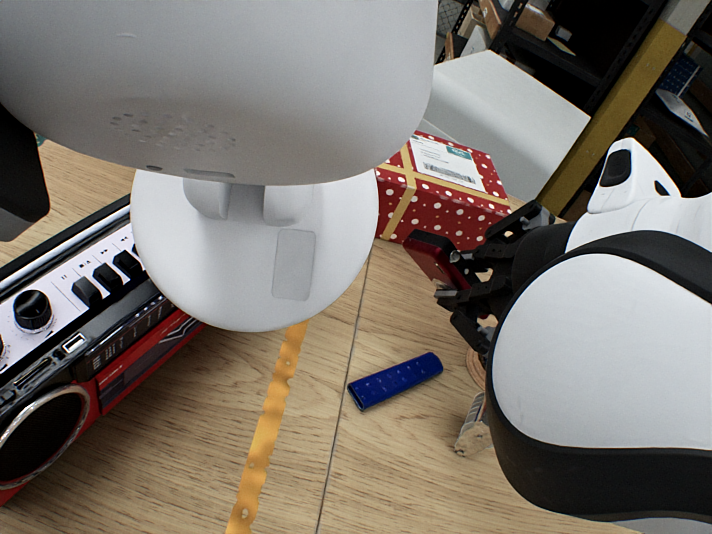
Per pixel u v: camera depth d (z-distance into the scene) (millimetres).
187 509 341
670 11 1499
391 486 414
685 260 127
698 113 3536
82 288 307
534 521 432
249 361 452
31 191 58
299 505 375
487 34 2331
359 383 466
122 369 340
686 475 100
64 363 277
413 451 446
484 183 654
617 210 263
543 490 137
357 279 575
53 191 498
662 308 122
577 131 1210
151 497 336
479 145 1105
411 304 579
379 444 439
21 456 275
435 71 1113
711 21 1661
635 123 2305
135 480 340
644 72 1650
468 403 507
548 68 2454
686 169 3490
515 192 1107
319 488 391
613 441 118
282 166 69
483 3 2138
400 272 610
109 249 345
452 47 2610
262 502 366
